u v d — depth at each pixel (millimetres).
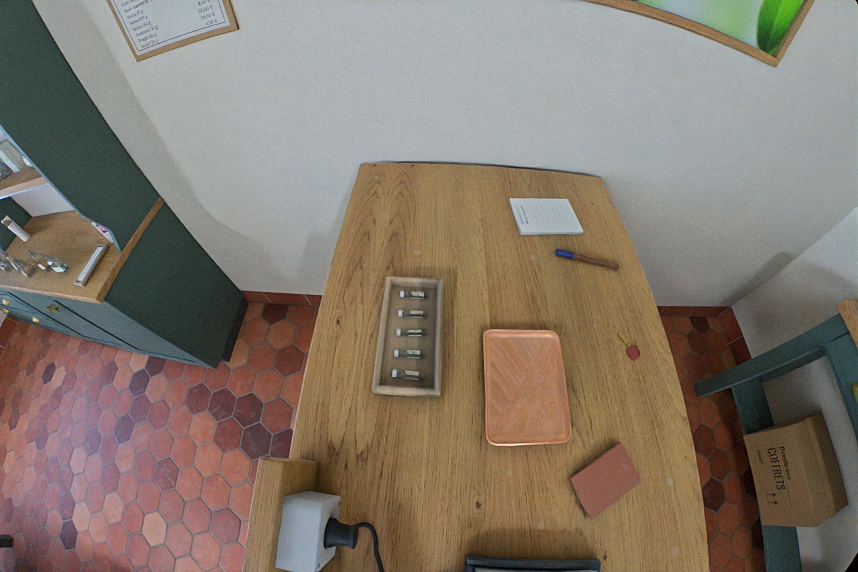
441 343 452
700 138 594
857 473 458
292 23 481
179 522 924
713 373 1247
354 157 781
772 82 410
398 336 476
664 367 431
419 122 685
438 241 593
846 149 447
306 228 1039
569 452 372
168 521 918
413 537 319
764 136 528
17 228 778
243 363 1377
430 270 555
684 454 346
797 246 847
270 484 257
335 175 836
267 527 231
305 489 321
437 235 602
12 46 285
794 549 548
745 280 1107
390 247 587
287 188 880
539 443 370
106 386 1254
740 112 501
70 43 404
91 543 776
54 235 829
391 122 688
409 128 700
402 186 690
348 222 628
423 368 446
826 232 739
